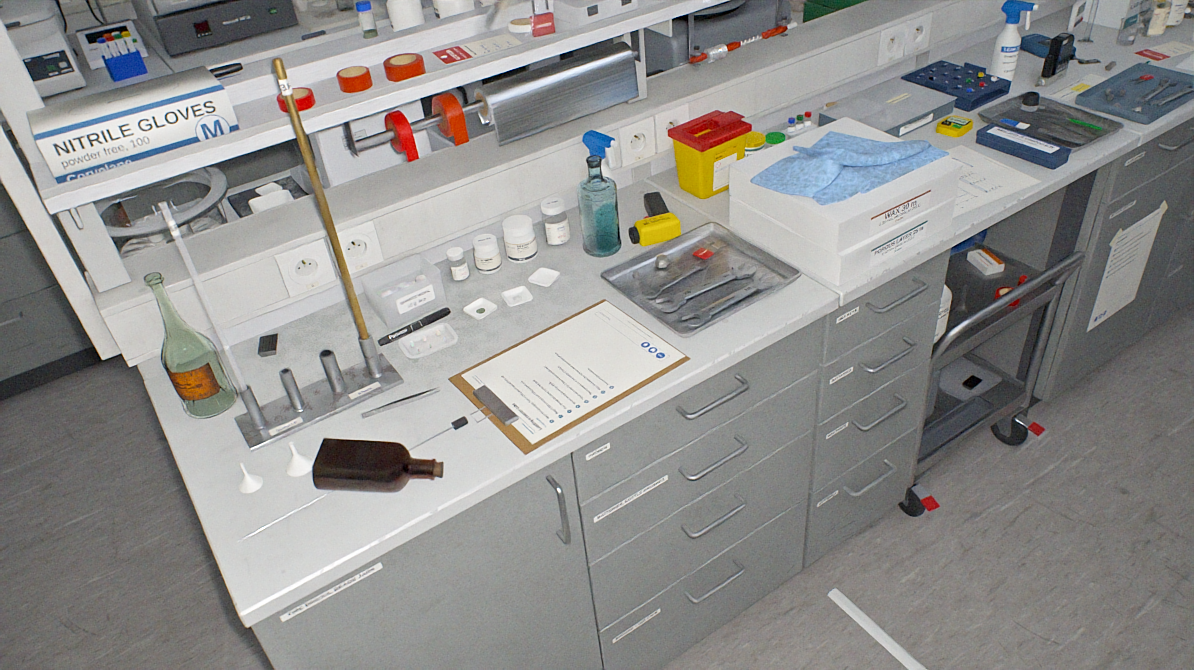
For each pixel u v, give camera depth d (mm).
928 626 2001
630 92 1625
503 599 1428
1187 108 1964
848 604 2053
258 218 1536
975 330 2023
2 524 2489
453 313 1566
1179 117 1949
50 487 2591
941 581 2092
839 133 1712
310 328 1564
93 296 1377
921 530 2214
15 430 2811
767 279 1569
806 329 1561
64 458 2687
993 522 2216
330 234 1269
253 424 1352
